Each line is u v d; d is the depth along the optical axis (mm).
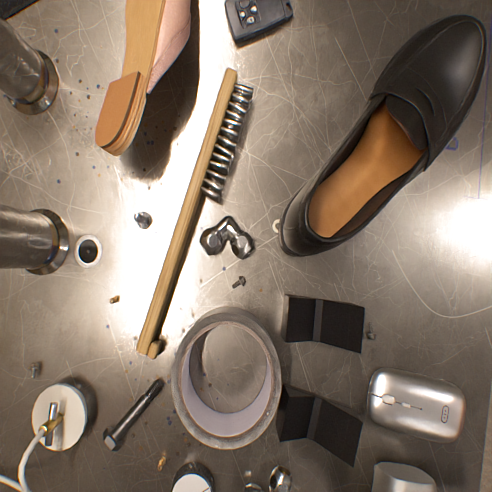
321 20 455
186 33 397
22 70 392
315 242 363
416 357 445
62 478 438
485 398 444
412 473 402
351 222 425
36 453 438
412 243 448
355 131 379
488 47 456
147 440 440
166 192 448
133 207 447
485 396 444
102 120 386
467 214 450
